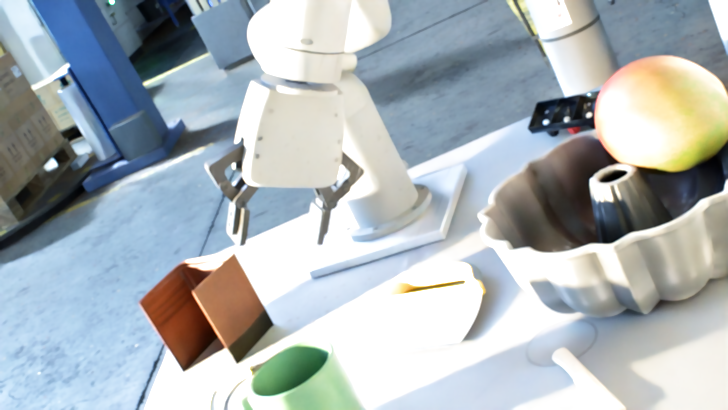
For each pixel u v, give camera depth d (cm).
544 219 97.9
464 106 403.2
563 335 85.4
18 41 901.3
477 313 95.6
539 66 405.4
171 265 391.7
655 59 87.3
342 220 131.6
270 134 90.0
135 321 353.1
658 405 71.6
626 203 85.3
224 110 623.9
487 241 86.3
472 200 121.2
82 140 775.9
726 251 78.3
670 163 83.6
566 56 312.0
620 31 398.0
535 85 385.7
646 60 87.9
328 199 96.2
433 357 92.0
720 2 122.8
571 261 78.5
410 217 120.1
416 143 388.6
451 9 584.5
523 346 86.7
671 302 82.4
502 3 537.9
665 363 75.5
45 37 899.5
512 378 83.1
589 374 77.6
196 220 432.3
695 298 81.4
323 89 90.4
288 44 87.4
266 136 90.0
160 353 316.0
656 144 83.1
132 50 1099.4
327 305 113.0
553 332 86.5
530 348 85.9
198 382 110.3
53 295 429.3
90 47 567.6
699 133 81.3
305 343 86.0
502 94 394.6
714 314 78.2
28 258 510.1
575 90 317.3
